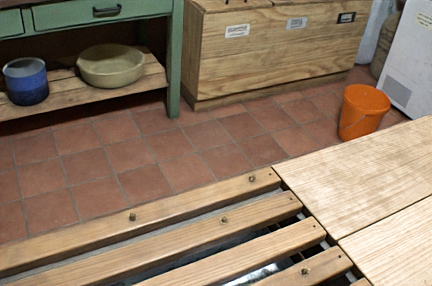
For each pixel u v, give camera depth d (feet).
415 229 2.363
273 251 2.166
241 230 2.281
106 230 2.172
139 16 5.985
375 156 2.879
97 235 2.139
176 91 7.161
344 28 8.102
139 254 2.074
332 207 2.454
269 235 2.249
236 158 6.806
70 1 5.300
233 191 2.489
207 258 2.095
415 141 3.070
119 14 5.765
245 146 7.071
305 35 7.711
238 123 7.578
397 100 8.250
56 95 6.524
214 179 6.376
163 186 6.159
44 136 6.798
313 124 7.774
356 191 2.581
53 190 5.879
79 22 5.546
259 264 2.116
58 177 6.089
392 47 8.025
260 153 6.961
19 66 6.367
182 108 7.793
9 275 1.958
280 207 2.420
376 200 2.531
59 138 6.796
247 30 6.977
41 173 6.117
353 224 2.360
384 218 2.440
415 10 7.299
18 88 5.973
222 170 6.550
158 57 8.779
